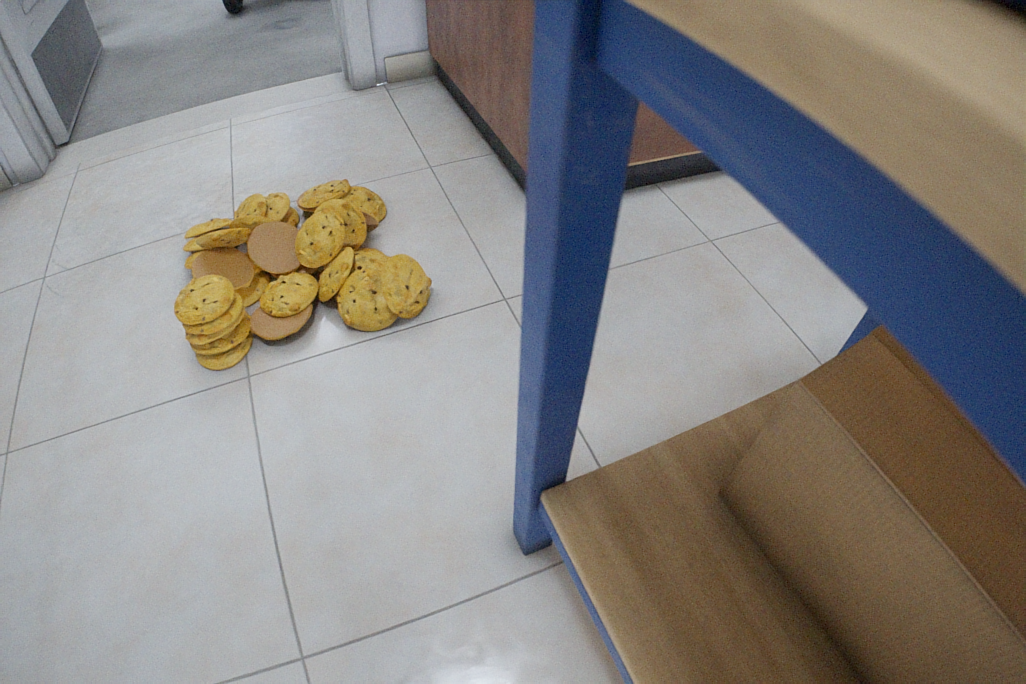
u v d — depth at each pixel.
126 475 0.713
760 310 0.981
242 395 0.819
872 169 0.118
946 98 0.071
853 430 0.355
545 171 0.276
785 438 0.415
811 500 0.407
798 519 0.428
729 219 1.155
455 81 1.345
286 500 0.713
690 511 0.521
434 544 0.688
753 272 1.048
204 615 0.600
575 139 0.248
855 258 0.131
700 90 0.166
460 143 1.307
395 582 0.652
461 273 1.012
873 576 0.363
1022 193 0.064
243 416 0.795
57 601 0.582
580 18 0.204
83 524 0.657
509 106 1.065
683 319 0.959
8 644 0.534
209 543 0.662
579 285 0.328
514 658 0.599
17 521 0.644
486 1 1.005
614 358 0.897
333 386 0.840
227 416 0.793
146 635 0.573
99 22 2.108
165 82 1.583
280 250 0.959
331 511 0.708
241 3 2.035
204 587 0.623
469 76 1.234
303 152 1.275
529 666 0.593
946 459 0.338
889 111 0.081
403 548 0.681
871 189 0.120
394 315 0.910
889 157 0.084
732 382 0.873
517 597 0.648
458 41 1.232
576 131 0.245
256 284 0.955
